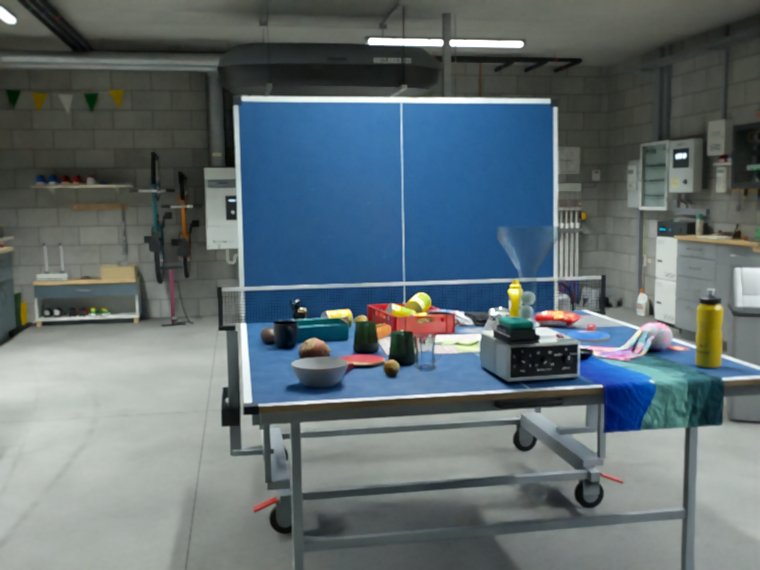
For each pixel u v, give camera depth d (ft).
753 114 22.256
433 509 10.971
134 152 28.079
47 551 9.818
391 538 7.929
